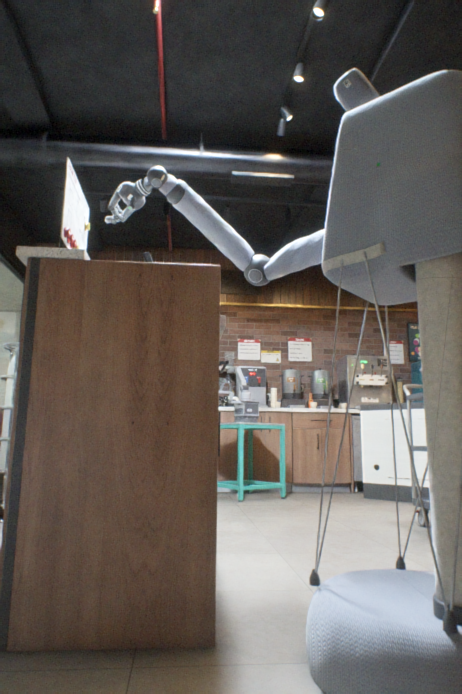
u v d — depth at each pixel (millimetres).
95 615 1299
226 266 6460
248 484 5103
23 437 1366
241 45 3118
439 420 1080
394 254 1162
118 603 1309
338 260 1272
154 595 1321
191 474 1388
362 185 1253
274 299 6414
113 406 1404
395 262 1175
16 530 1320
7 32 2929
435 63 3247
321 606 1157
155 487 1373
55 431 1376
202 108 3714
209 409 1427
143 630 1302
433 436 1087
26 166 3853
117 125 3928
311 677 1148
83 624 1292
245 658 1244
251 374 5892
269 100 3618
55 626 1285
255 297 6395
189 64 3281
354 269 1255
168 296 1478
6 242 5209
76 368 1414
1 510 3718
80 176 4699
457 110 1131
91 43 3117
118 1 2816
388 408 4795
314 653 1134
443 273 1123
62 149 3750
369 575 1352
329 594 1181
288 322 6394
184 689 1086
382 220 1185
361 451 5411
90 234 5809
